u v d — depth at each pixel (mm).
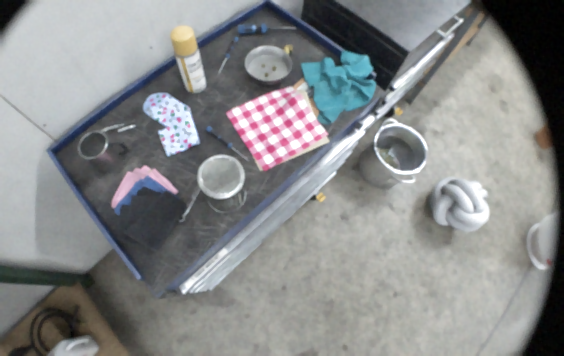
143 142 770
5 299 1134
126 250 681
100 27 639
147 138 774
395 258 1601
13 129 657
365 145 1819
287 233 1648
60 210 1034
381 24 897
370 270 1582
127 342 1470
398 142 1677
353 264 1593
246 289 1555
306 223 1665
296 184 820
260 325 1499
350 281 1565
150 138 774
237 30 895
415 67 1094
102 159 673
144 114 797
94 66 712
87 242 1352
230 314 1516
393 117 1885
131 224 660
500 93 1979
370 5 928
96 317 1358
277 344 1470
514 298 1512
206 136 774
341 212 1685
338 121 788
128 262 643
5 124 628
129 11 662
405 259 1599
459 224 1479
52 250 1174
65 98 717
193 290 820
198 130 780
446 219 1547
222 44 876
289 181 772
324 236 1642
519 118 1912
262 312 1519
